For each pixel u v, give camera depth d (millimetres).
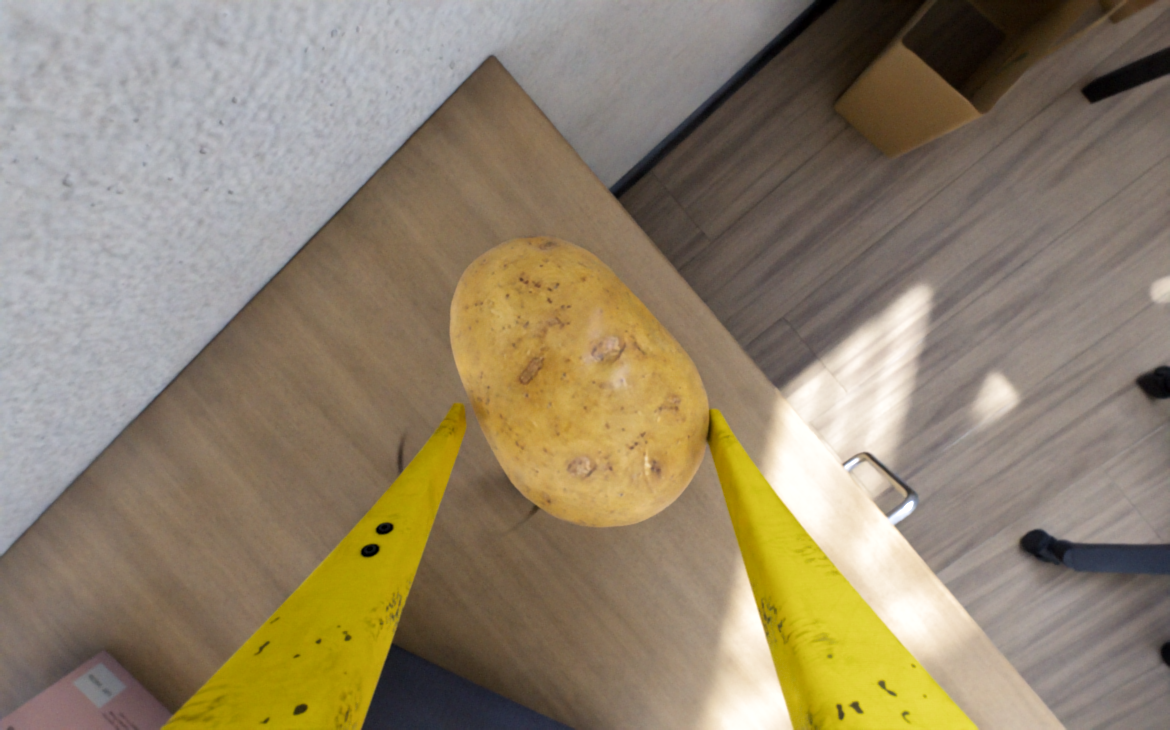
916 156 1001
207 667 441
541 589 397
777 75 1010
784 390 1086
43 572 448
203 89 223
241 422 407
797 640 107
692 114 965
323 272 383
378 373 389
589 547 388
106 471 427
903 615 368
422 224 370
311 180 328
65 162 207
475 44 332
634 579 387
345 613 108
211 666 441
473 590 403
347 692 97
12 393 295
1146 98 945
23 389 299
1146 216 970
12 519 415
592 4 393
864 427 1078
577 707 407
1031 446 1046
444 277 373
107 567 439
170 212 267
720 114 1030
